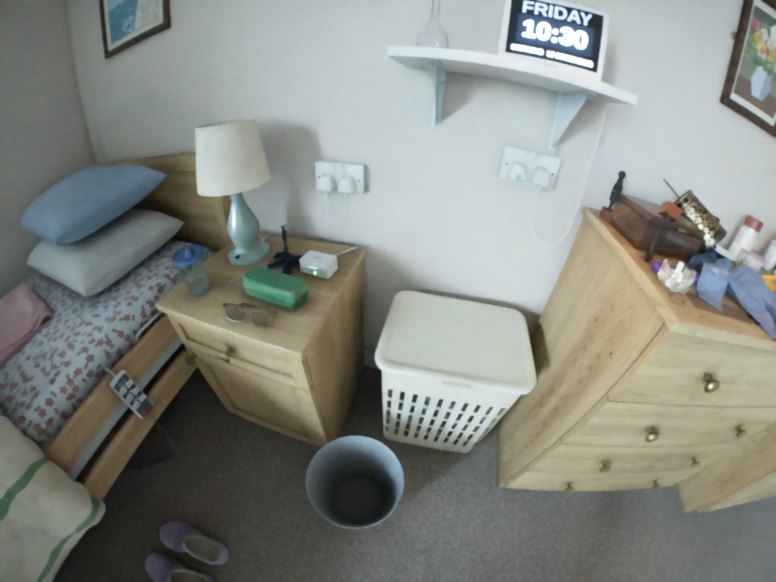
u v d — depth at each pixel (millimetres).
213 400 999
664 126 465
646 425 438
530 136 593
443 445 901
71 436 354
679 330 284
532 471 641
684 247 420
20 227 609
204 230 915
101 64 619
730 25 248
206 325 548
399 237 842
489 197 709
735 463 467
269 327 549
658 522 593
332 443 688
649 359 339
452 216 766
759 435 417
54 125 645
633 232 456
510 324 780
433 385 667
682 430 430
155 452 760
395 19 497
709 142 432
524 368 652
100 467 417
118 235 639
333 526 691
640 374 360
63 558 222
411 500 781
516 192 683
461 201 735
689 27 303
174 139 788
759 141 358
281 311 599
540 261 777
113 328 538
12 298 493
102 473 418
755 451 410
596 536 616
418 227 809
